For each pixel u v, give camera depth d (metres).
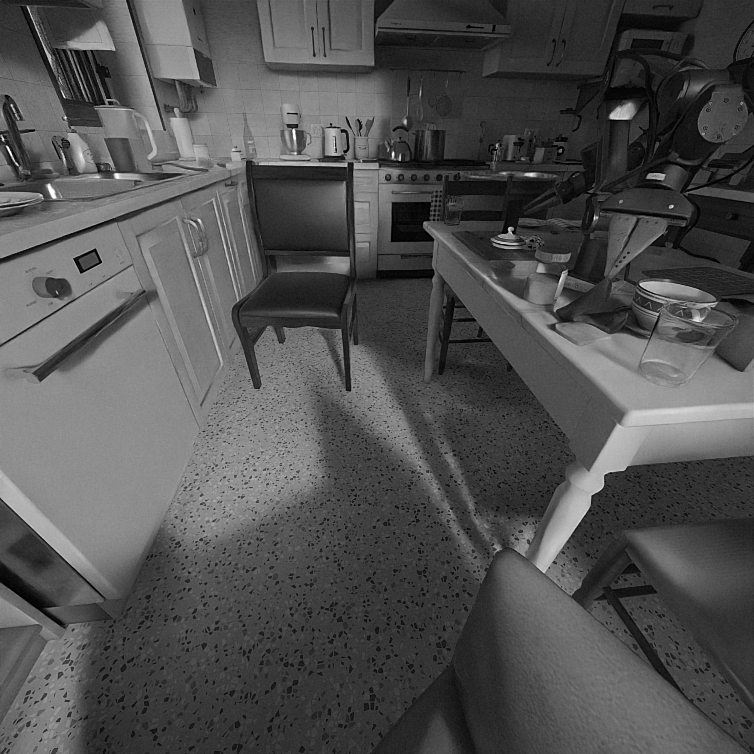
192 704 0.755
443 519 1.134
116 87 2.147
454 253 1.022
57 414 0.673
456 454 1.370
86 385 0.752
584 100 2.833
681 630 0.884
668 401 0.433
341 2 2.210
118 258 0.876
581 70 2.547
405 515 1.144
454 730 0.415
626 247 0.546
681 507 1.184
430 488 1.234
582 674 0.254
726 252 2.347
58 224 0.675
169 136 2.376
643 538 0.609
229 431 1.459
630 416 0.417
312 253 1.731
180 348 1.199
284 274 1.726
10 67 1.226
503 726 0.301
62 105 1.445
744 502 1.205
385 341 2.131
